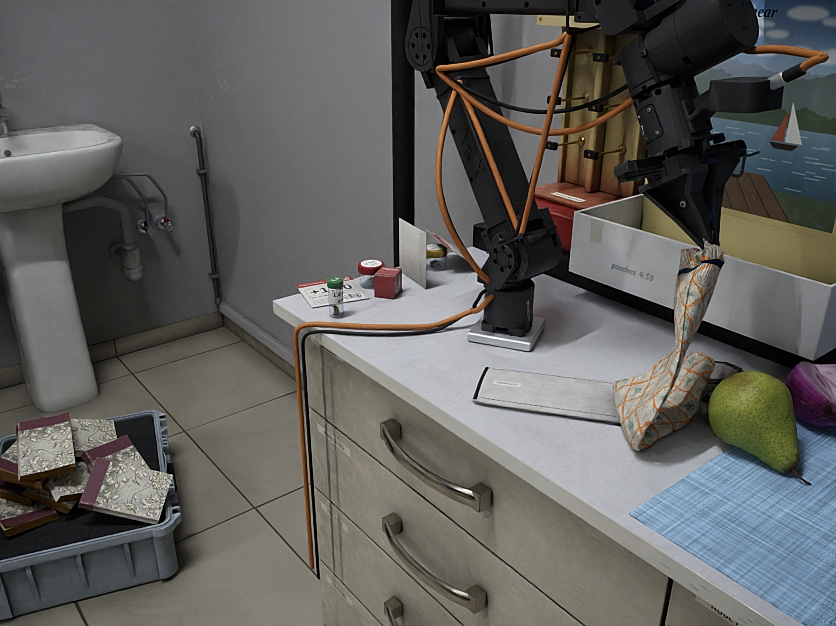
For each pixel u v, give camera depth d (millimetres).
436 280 1110
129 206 2554
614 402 776
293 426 2277
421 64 866
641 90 679
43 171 1969
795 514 622
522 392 791
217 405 2388
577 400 777
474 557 845
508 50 1407
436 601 942
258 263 2545
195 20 2449
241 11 2188
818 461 690
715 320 872
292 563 1742
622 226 943
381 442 948
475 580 856
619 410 726
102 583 1634
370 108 1804
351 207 1986
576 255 1016
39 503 1667
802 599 536
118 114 2434
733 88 607
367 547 1058
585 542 690
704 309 689
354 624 1165
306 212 2187
